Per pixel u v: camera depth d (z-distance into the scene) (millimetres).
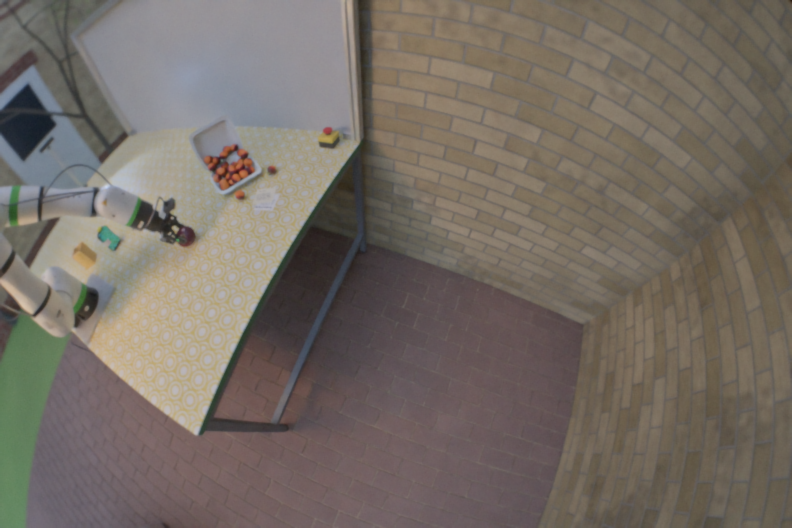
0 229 286
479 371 1597
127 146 1267
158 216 727
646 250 947
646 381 928
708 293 643
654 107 461
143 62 783
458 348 1650
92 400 1482
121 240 928
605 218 954
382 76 830
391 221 1626
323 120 1058
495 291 1788
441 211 1397
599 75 495
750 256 417
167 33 642
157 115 1165
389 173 1293
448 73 738
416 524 1287
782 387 226
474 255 1603
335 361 1627
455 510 1310
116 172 1151
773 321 301
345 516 1307
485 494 1336
